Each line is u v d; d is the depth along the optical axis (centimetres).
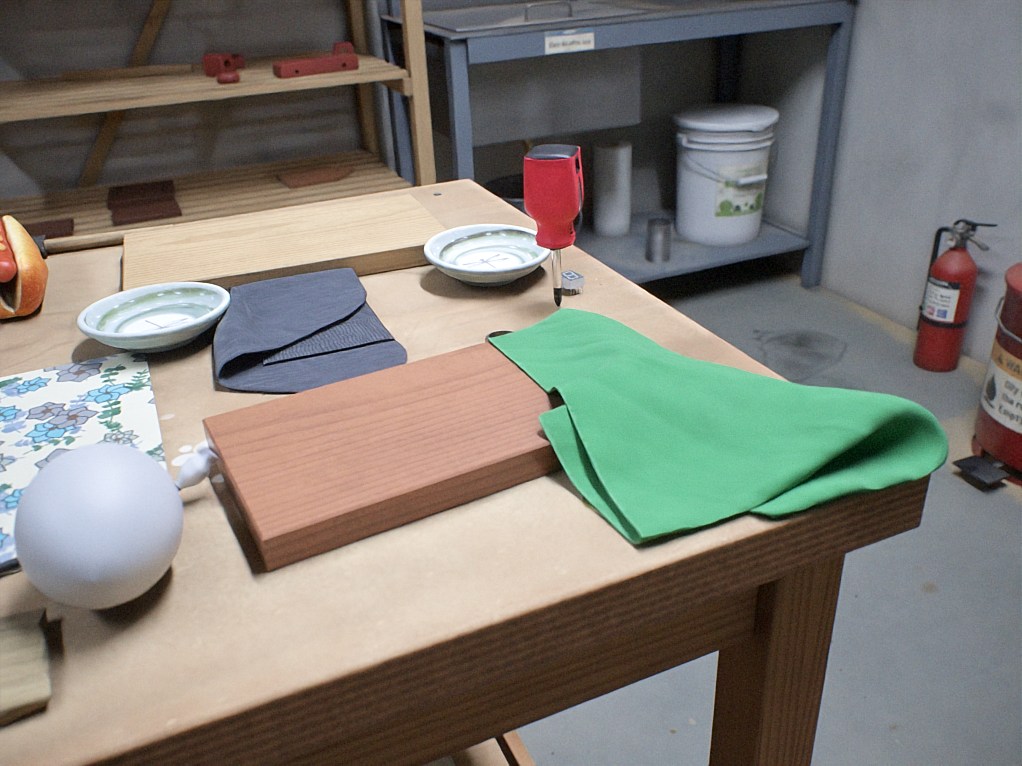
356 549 40.1
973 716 135.9
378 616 36.3
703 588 40.3
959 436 204.6
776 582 45.6
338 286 66.8
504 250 70.9
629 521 39.9
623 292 65.1
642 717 138.1
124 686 33.5
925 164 237.1
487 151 280.4
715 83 303.8
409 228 74.1
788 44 274.0
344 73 208.5
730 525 40.6
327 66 208.8
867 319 262.0
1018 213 215.4
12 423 51.3
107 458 36.0
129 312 62.4
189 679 33.7
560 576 38.0
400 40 240.1
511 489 43.8
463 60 207.9
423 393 48.8
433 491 41.5
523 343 53.5
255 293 65.1
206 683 33.5
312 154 258.9
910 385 226.4
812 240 276.2
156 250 71.7
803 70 270.6
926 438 43.7
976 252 228.7
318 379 54.3
